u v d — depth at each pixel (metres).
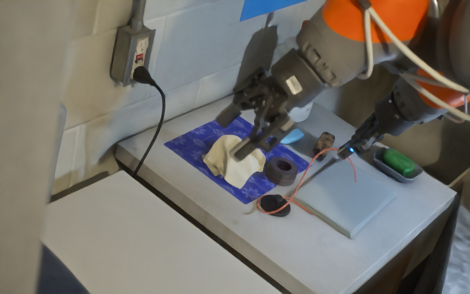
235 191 1.806
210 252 1.620
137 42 1.645
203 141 1.936
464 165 2.662
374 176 2.003
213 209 1.735
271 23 2.148
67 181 1.775
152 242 1.600
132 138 1.874
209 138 1.953
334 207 1.835
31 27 0.425
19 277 0.528
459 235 1.923
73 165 1.770
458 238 1.912
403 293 3.098
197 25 1.878
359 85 2.537
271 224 1.743
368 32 1.107
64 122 1.581
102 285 1.470
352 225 1.794
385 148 2.085
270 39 2.186
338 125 2.163
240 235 1.687
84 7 1.542
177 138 1.919
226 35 2.000
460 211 2.010
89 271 1.491
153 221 1.653
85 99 1.685
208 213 1.724
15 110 0.447
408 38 1.135
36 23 0.426
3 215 0.483
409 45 1.153
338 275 1.661
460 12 1.037
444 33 1.064
